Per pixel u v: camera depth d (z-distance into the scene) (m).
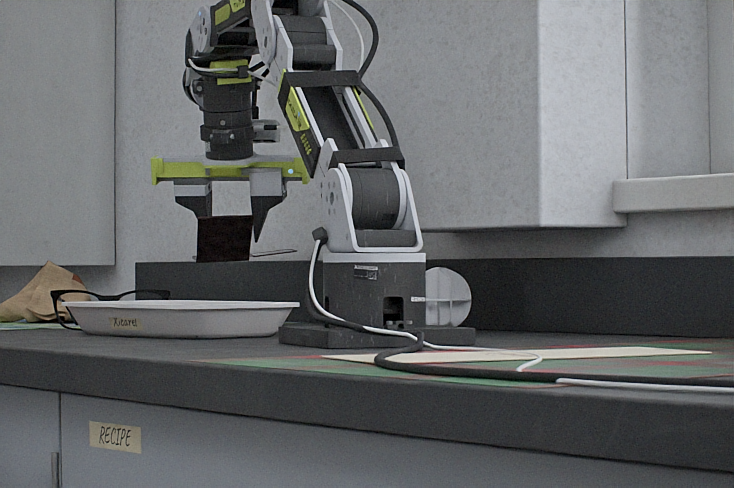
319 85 1.839
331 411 1.240
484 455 1.142
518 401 1.078
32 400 1.692
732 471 0.938
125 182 2.826
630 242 1.901
